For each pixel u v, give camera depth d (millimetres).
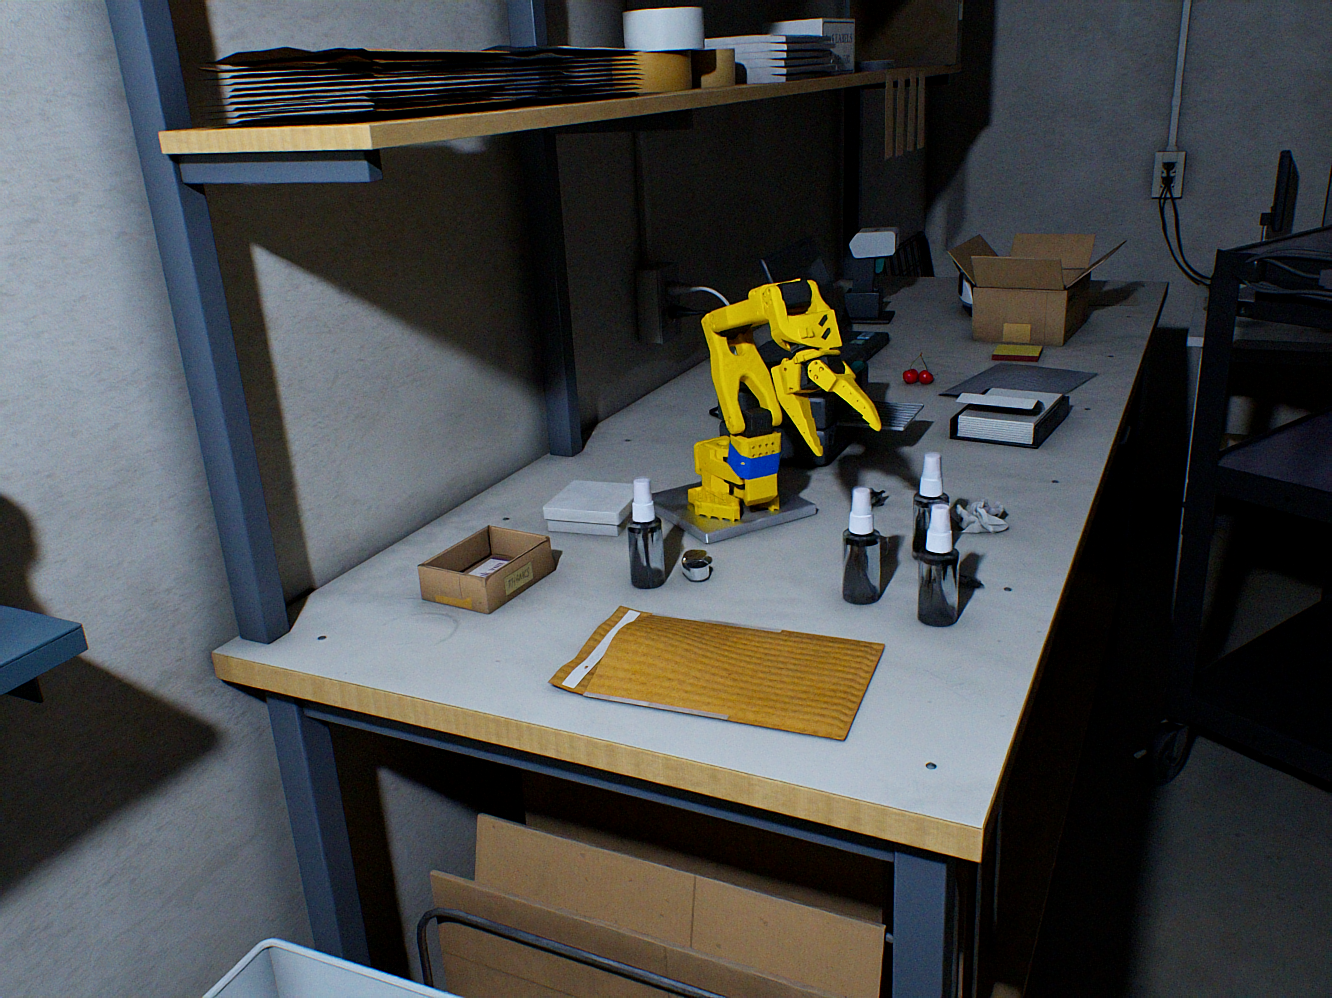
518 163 1490
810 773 855
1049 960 1866
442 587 1158
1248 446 2164
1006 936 1664
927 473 1171
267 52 881
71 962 1004
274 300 1131
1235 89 3061
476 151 1405
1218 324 1978
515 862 1345
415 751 1424
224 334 1013
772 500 1321
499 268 1475
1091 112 3230
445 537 1339
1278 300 1936
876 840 875
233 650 1098
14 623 831
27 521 919
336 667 1053
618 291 1775
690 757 883
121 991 1056
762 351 1589
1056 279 1984
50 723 958
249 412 1117
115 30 922
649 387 1910
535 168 1465
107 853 1024
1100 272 3362
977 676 976
